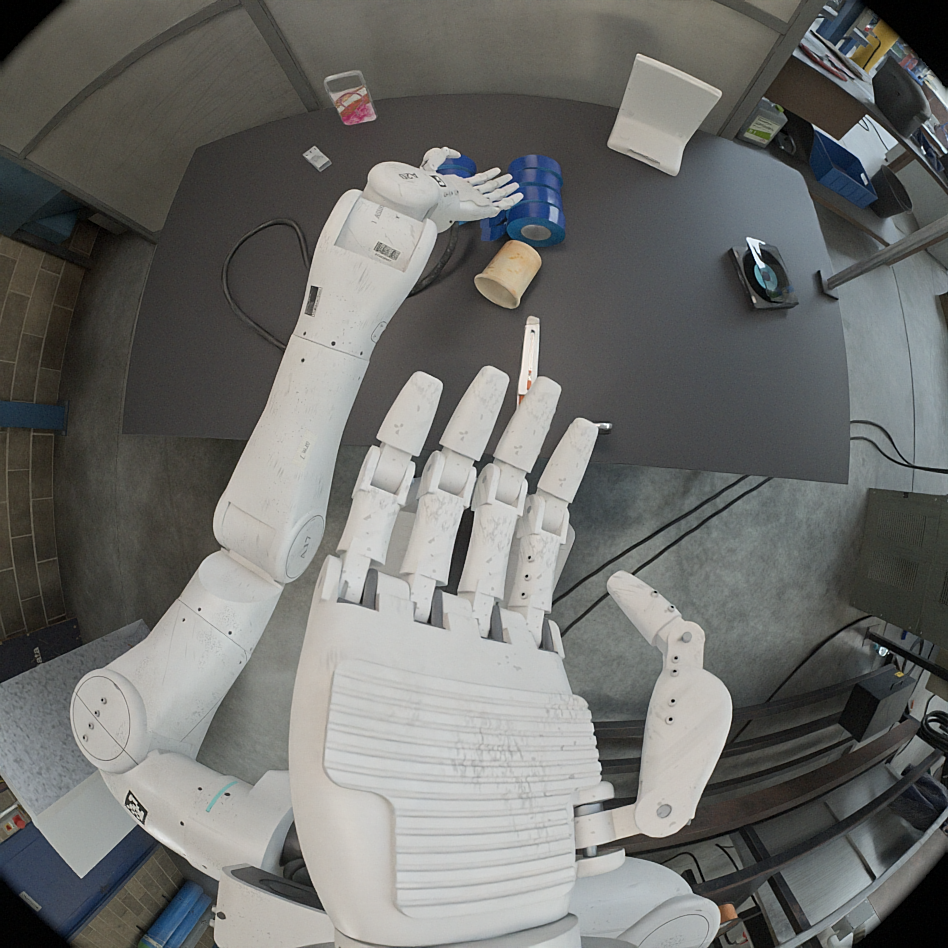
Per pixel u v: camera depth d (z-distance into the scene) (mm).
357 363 345
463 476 129
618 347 640
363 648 82
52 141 403
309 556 399
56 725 677
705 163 603
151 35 256
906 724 781
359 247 309
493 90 704
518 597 129
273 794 207
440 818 57
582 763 80
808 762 1173
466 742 73
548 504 142
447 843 53
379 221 303
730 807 878
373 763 60
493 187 493
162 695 227
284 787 220
